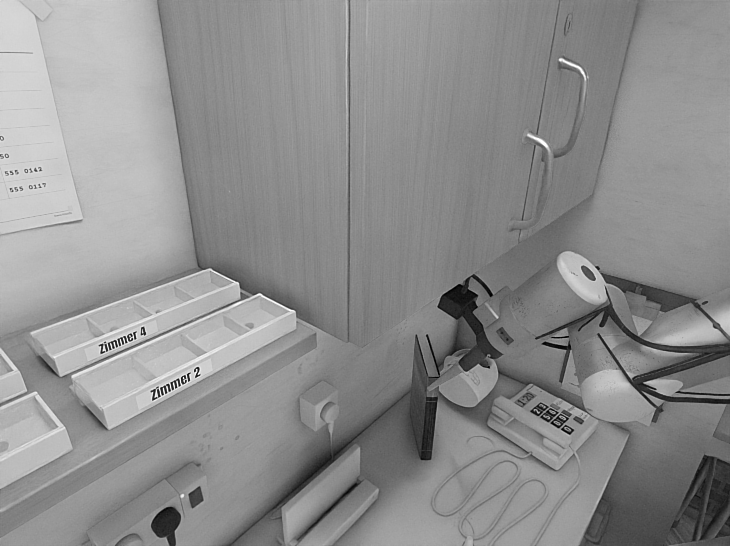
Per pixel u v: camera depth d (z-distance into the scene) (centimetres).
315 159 42.9
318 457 103.1
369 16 34.9
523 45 55.2
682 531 189.9
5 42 42.3
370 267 44.6
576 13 64.5
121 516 65.8
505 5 49.4
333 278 46.7
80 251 52.6
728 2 80.1
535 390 124.2
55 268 51.1
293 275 50.9
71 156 49.1
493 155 57.7
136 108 52.7
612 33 78.7
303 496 85.2
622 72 93.2
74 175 49.9
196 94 51.7
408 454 108.4
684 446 109.0
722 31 81.7
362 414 112.5
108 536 63.1
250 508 89.9
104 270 55.3
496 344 80.5
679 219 95.0
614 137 97.8
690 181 91.8
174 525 67.8
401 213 45.9
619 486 123.3
